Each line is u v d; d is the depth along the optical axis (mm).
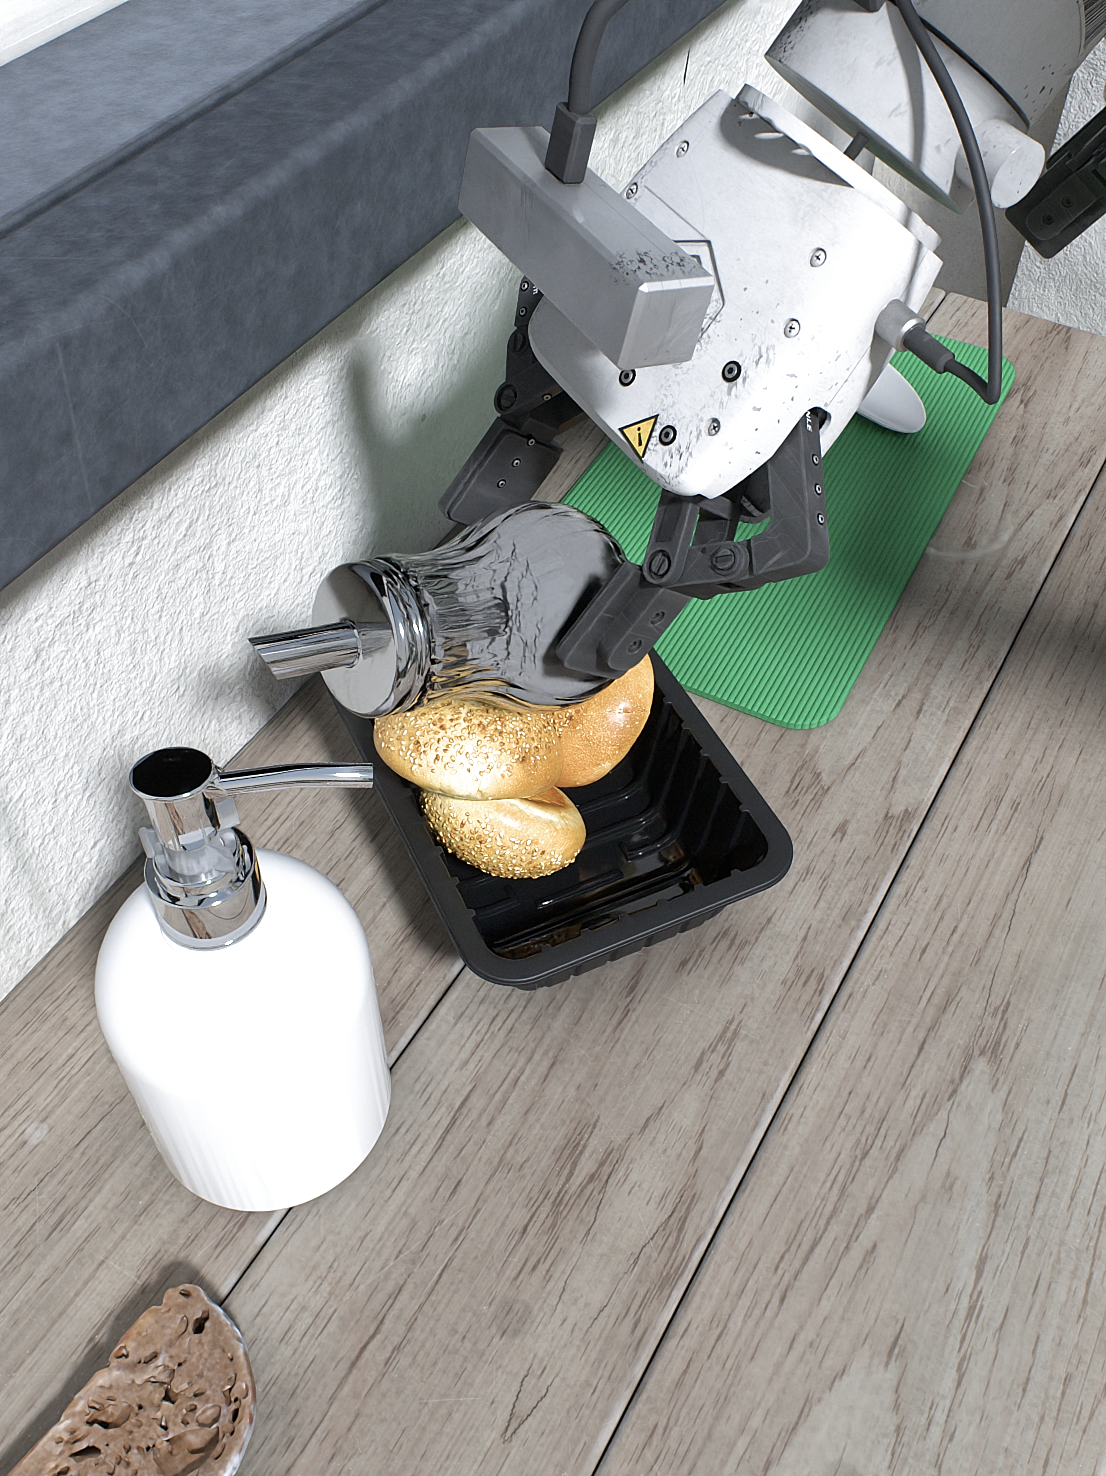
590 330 367
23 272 390
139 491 496
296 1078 421
